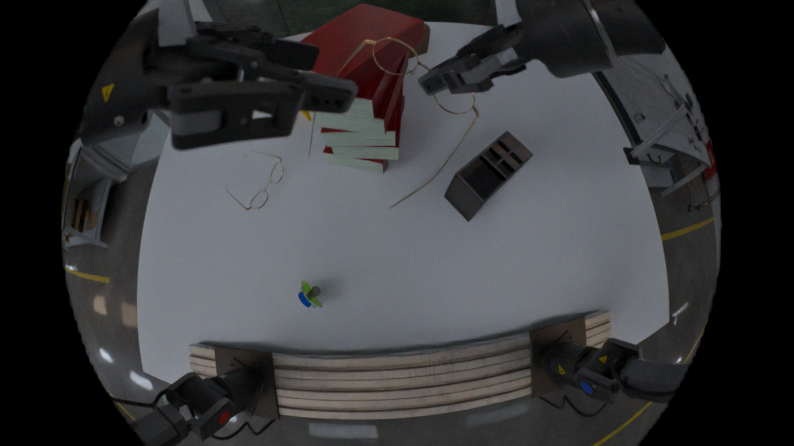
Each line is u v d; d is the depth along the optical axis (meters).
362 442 0.967
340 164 0.539
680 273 1.126
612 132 0.579
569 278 0.460
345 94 0.131
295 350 0.432
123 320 1.104
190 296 0.460
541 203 0.511
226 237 0.500
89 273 1.195
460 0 0.815
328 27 0.316
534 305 0.448
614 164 0.544
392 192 0.522
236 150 0.567
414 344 0.435
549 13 0.093
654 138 0.428
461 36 0.690
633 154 0.535
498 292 0.459
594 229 0.490
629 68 0.727
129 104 0.060
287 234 0.500
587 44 0.091
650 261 0.459
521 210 0.507
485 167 0.512
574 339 0.381
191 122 0.070
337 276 0.474
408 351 0.426
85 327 0.999
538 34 0.108
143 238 0.503
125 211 1.365
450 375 0.381
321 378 0.382
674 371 0.108
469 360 0.389
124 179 1.461
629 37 0.069
